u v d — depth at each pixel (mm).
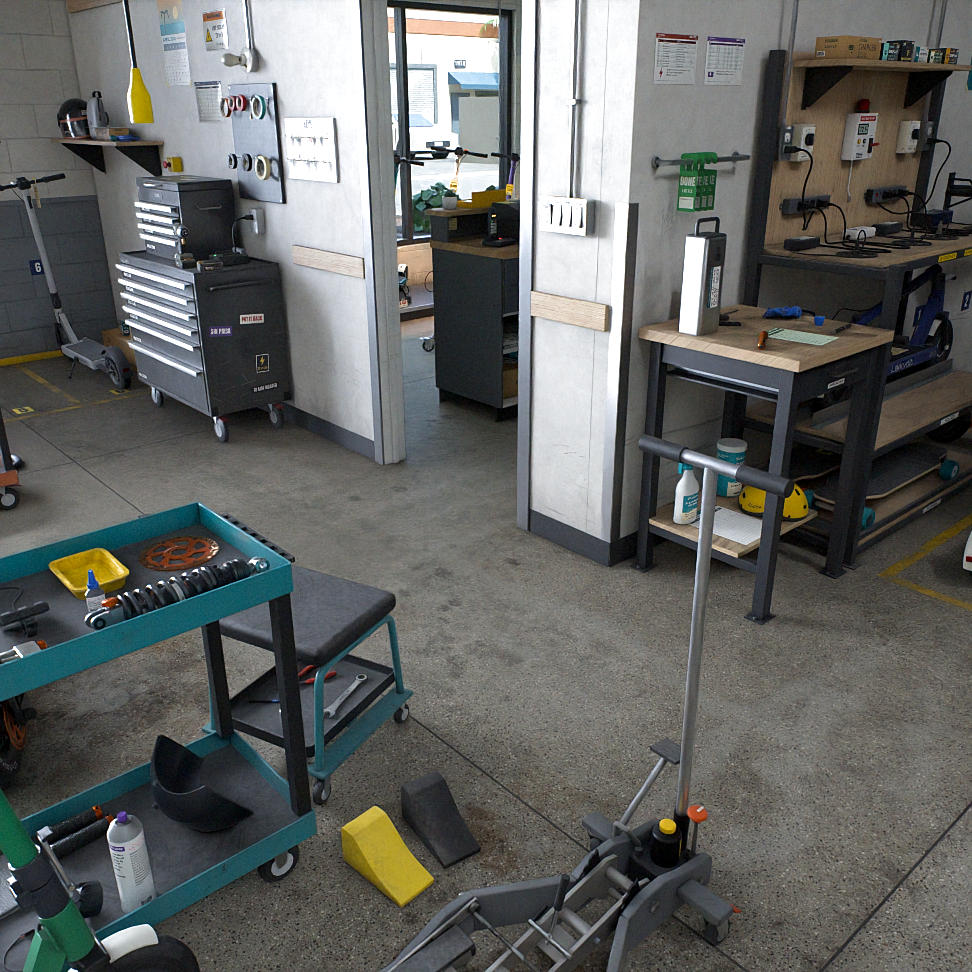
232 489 4103
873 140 3613
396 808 2225
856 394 3062
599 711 2577
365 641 2924
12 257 6023
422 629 2989
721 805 2227
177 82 4948
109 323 6565
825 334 2937
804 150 3185
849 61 3071
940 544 3540
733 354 2796
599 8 2776
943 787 2281
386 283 4061
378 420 4292
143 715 2574
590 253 3057
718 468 1603
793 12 3084
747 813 2201
